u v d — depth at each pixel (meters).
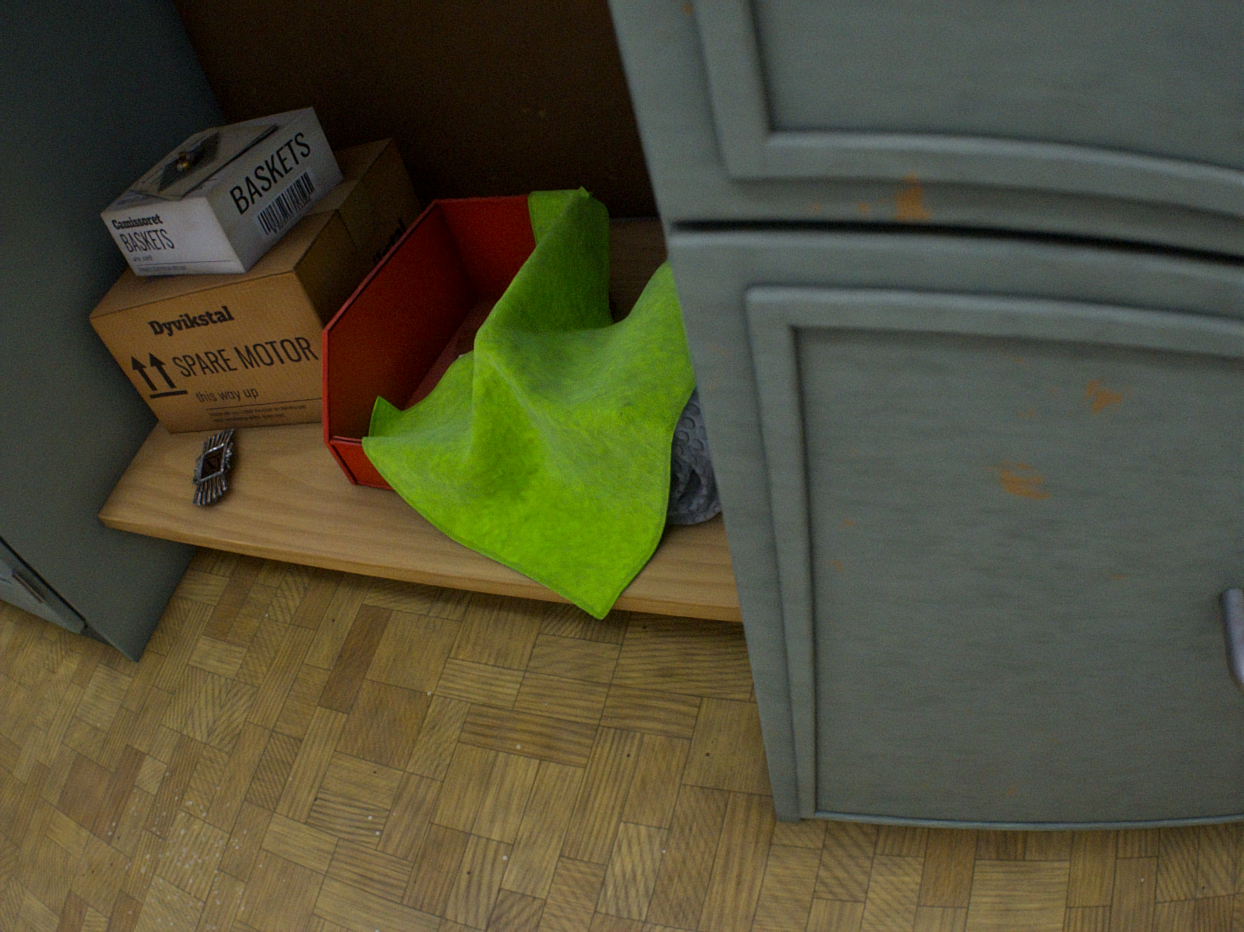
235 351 0.650
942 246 0.149
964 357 0.168
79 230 0.645
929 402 0.181
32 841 0.616
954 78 0.120
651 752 0.602
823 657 0.289
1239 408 0.151
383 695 0.682
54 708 0.736
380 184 0.690
